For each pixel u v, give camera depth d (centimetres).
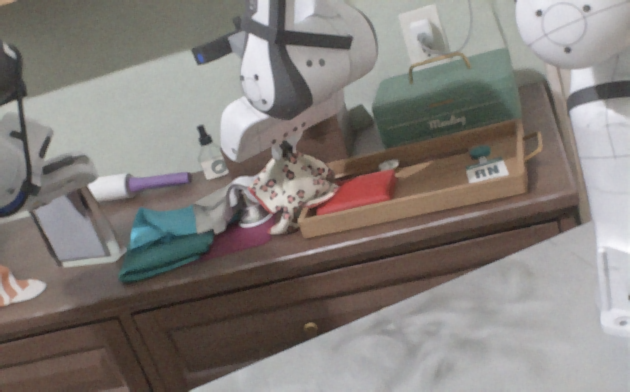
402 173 133.8
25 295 138.6
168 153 173.4
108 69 167.8
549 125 133.9
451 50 156.9
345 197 127.7
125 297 128.2
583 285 96.9
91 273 139.6
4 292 142.7
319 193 128.6
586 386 81.5
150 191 168.7
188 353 133.5
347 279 123.5
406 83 148.0
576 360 85.4
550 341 89.6
